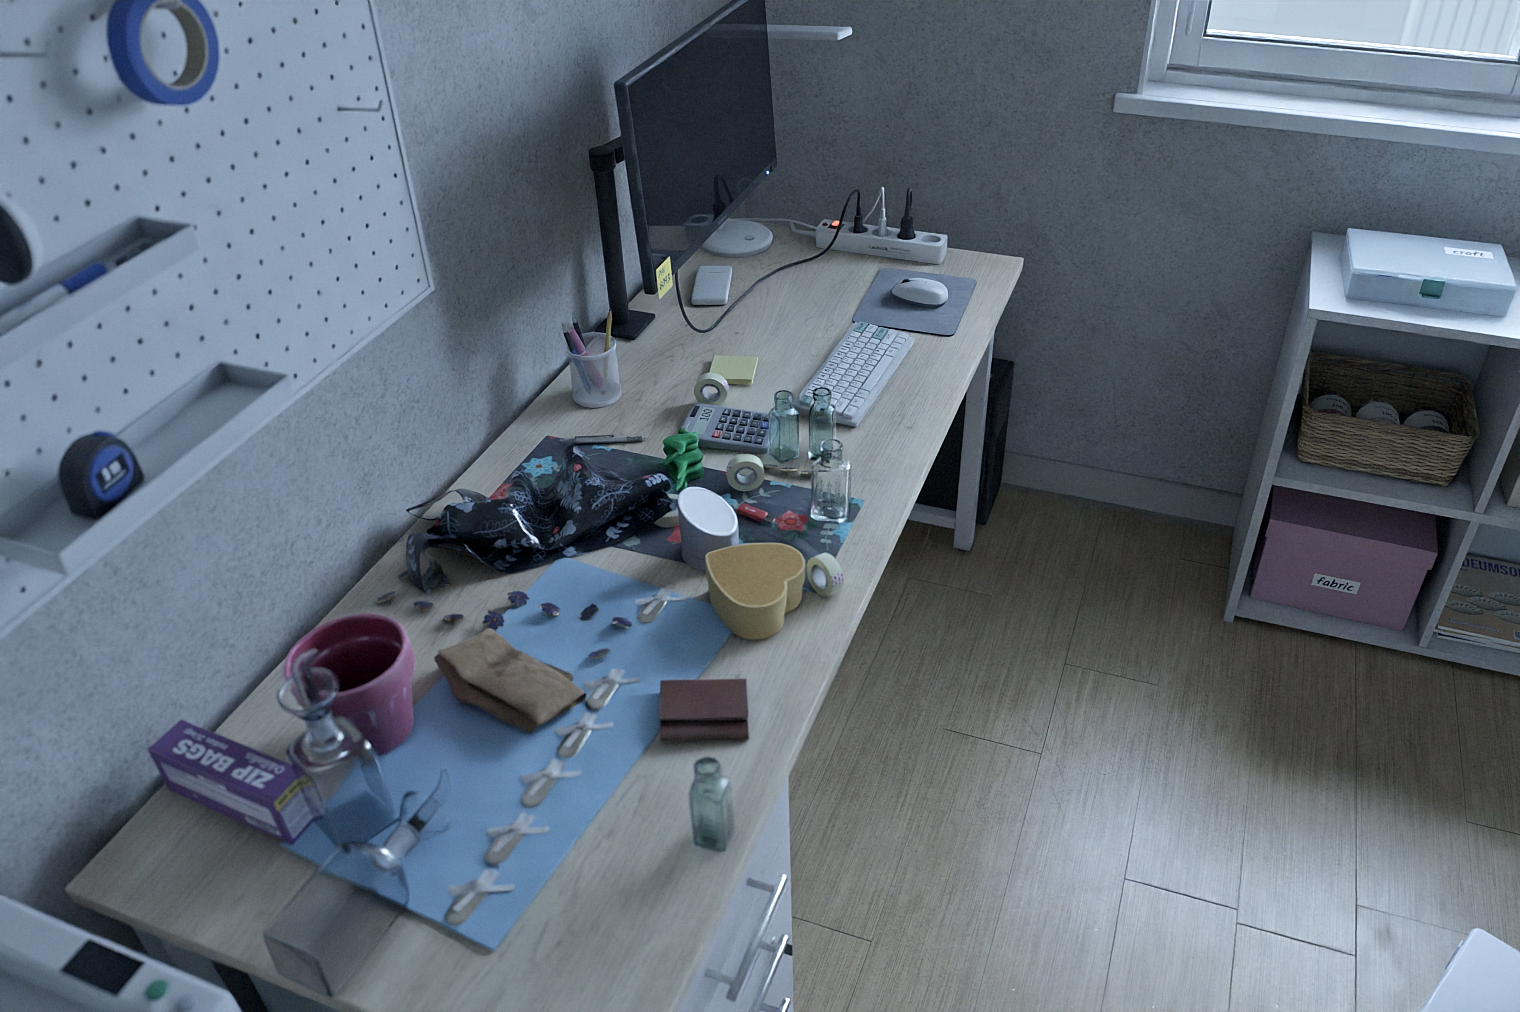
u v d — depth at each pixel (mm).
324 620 1595
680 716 1412
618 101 1663
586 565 1664
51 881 1288
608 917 1224
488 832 1306
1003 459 2914
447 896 1244
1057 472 2933
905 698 2442
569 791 1350
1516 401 2111
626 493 1705
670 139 1799
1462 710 2364
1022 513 2912
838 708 2426
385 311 1602
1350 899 2035
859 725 2388
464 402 1874
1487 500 2218
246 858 1293
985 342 2134
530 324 2015
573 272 2118
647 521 1713
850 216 2747
